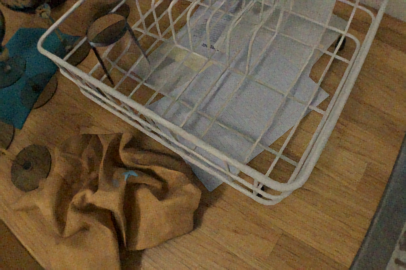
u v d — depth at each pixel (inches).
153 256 12.39
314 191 12.63
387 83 14.44
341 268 11.00
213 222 12.71
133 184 12.12
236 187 12.31
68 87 17.39
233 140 14.25
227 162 8.80
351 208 12.02
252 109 14.83
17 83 18.28
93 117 16.10
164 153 14.51
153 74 16.77
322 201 12.38
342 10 17.16
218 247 12.20
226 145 14.19
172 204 11.04
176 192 11.28
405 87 14.17
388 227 11.28
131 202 12.38
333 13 17.13
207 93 14.63
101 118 15.98
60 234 11.33
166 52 16.22
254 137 14.17
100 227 11.02
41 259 12.90
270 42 15.58
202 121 14.94
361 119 13.78
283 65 15.72
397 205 11.61
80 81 13.14
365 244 11.13
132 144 13.96
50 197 11.39
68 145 13.41
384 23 16.29
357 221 11.73
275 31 15.85
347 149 13.23
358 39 15.98
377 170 12.55
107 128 15.64
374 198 12.03
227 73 15.98
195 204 11.01
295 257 11.53
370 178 12.45
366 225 11.59
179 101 14.76
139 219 12.25
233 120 14.72
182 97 15.75
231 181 12.15
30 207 12.15
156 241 11.99
